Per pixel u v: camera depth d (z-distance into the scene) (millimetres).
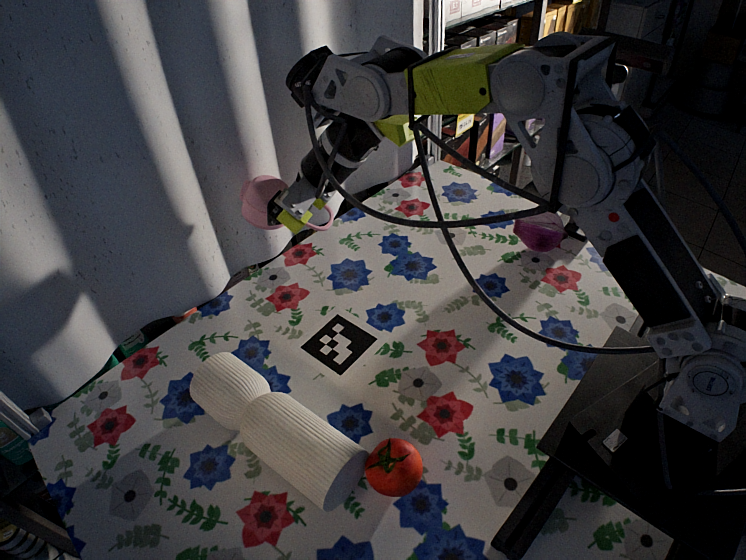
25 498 1125
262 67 559
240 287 668
